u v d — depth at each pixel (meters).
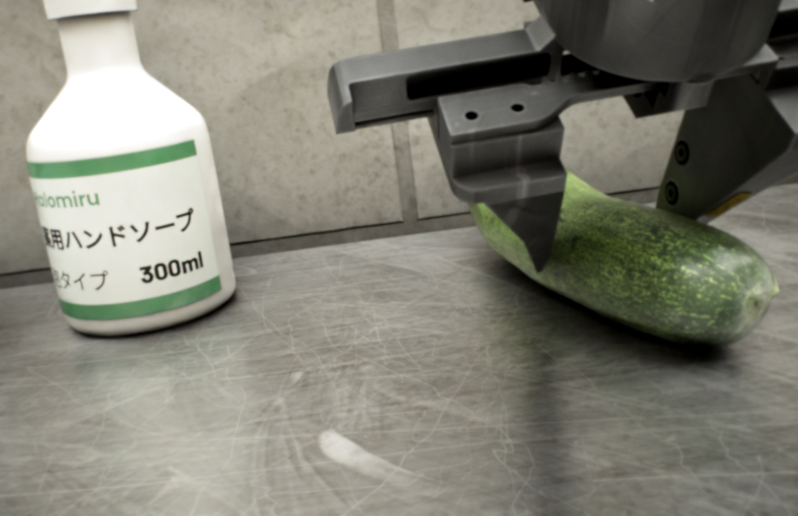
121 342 0.308
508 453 0.198
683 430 0.198
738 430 0.195
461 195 0.204
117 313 0.306
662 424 0.202
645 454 0.190
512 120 0.197
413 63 0.203
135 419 0.241
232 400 0.246
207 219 0.319
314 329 0.297
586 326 0.269
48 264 0.418
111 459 0.219
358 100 0.204
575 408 0.215
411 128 0.412
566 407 0.217
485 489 0.184
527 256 0.290
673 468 0.183
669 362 0.235
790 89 0.218
